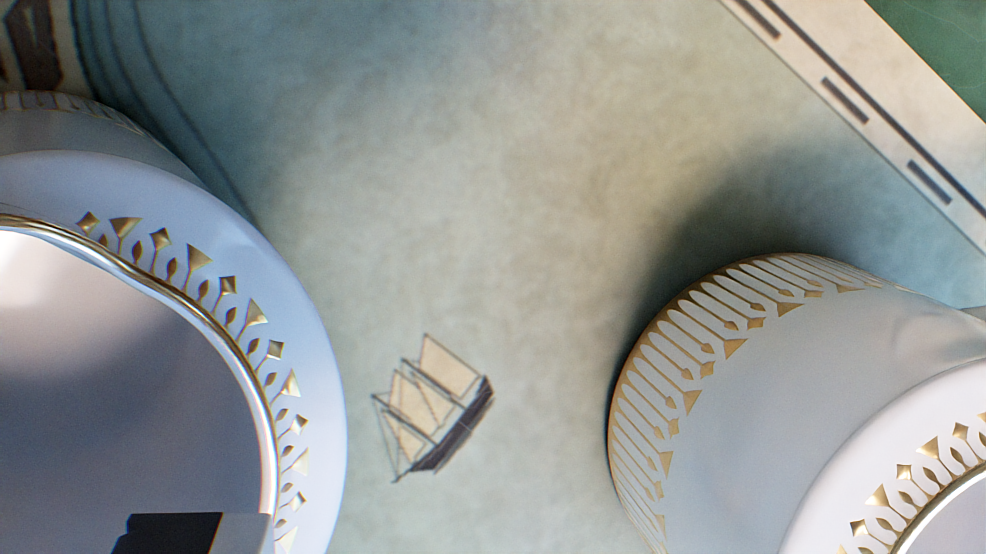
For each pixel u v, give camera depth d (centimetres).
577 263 32.6
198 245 20.6
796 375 28.6
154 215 20.2
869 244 35.3
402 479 32.4
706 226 33.6
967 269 36.5
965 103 35.3
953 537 34.8
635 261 33.2
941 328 28.7
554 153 31.8
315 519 22.4
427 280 31.4
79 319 28.1
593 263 32.8
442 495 32.9
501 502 33.5
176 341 29.0
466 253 31.6
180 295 20.1
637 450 32.0
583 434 33.8
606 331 33.3
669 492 30.4
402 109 30.2
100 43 27.4
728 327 31.1
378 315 31.2
